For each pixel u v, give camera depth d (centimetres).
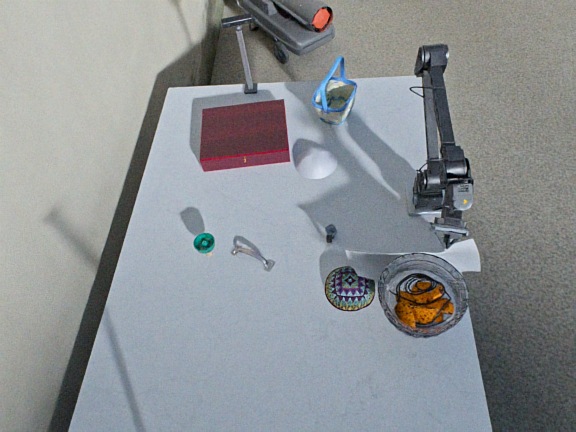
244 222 173.0
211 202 179.9
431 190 160.4
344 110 188.9
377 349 141.1
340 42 375.9
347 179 180.1
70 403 159.8
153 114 243.5
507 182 281.0
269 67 366.2
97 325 179.3
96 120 184.1
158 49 254.2
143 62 232.9
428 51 143.3
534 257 251.0
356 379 136.7
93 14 185.1
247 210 176.1
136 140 221.0
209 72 360.7
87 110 177.6
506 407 210.1
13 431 131.9
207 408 136.0
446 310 130.3
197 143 199.2
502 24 369.1
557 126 302.7
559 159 287.2
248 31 396.8
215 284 159.2
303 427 130.6
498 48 352.9
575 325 228.2
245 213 175.3
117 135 201.6
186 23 306.5
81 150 172.3
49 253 150.9
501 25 368.5
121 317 155.4
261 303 153.5
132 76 219.3
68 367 159.3
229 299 155.4
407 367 137.3
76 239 166.8
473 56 350.4
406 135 190.4
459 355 137.8
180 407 136.9
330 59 364.7
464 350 138.5
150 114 239.4
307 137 195.1
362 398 133.5
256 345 145.4
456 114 317.6
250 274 160.1
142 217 178.9
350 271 151.4
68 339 159.8
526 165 287.0
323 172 181.0
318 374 138.5
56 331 153.2
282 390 136.9
